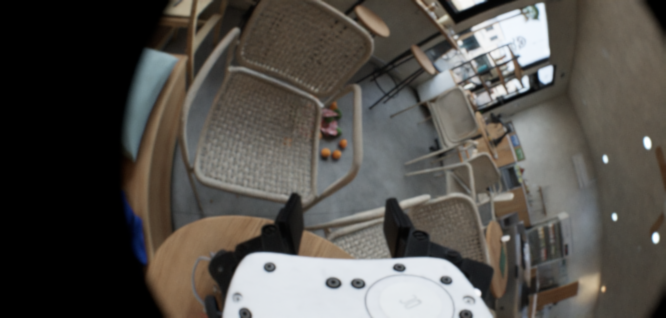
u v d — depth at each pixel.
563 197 3.637
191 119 0.450
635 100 0.804
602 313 1.351
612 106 1.513
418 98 2.881
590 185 3.168
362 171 1.482
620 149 1.597
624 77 0.871
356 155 0.561
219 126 0.370
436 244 0.109
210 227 0.141
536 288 3.267
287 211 0.098
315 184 0.636
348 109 1.567
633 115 0.961
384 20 1.543
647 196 0.796
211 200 0.517
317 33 0.496
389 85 2.287
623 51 0.629
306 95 0.707
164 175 0.206
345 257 0.326
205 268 0.104
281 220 0.088
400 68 2.360
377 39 1.785
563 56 2.128
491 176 1.759
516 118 4.523
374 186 1.534
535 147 4.196
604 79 1.443
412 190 1.941
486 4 1.463
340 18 0.472
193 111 0.461
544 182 3.995
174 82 0.166
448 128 1.803
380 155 1.721
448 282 0.064
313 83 0.668
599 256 2.582
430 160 2.484
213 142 0.345
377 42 1.829
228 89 0.403
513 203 3.977
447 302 0.054
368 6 1.320
